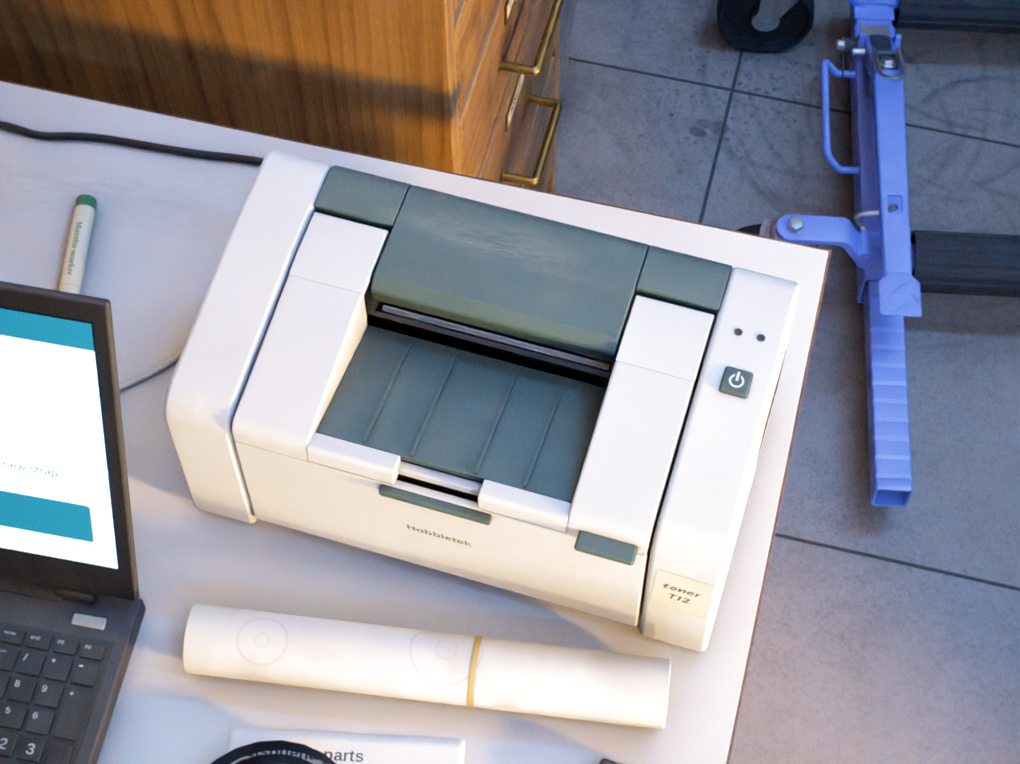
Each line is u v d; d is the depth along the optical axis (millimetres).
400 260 1133
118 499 1105
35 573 1162
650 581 1099
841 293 2193
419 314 1152
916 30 2394
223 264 1135
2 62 1595
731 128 2314
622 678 1119
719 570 1062
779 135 2309
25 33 1551
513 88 1777
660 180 2274
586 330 1109
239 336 1115
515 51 1743
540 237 1140
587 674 1120
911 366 2143
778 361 1099
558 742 1144
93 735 1127
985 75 2357
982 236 2090
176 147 1364
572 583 1135
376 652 1127
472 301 1119
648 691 1116
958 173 2280
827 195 2264
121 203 1346
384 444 1093
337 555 1207
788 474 2073
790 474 2073
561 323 1111
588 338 1109
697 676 1165
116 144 1371
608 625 1183
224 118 1584
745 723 1927
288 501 1159
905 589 2003
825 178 2276
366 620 1184
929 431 2100
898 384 2032
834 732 1923
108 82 1581
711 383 1092
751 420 1082
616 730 1148
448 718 1151
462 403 1117
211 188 1353
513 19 1695
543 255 1134
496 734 1146
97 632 1160
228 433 1106
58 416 1070
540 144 2038
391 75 1477
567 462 1092
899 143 2100
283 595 1192
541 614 1186
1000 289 2084
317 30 1452
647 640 1177
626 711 1120
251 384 1103
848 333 2165
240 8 1453
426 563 1176
